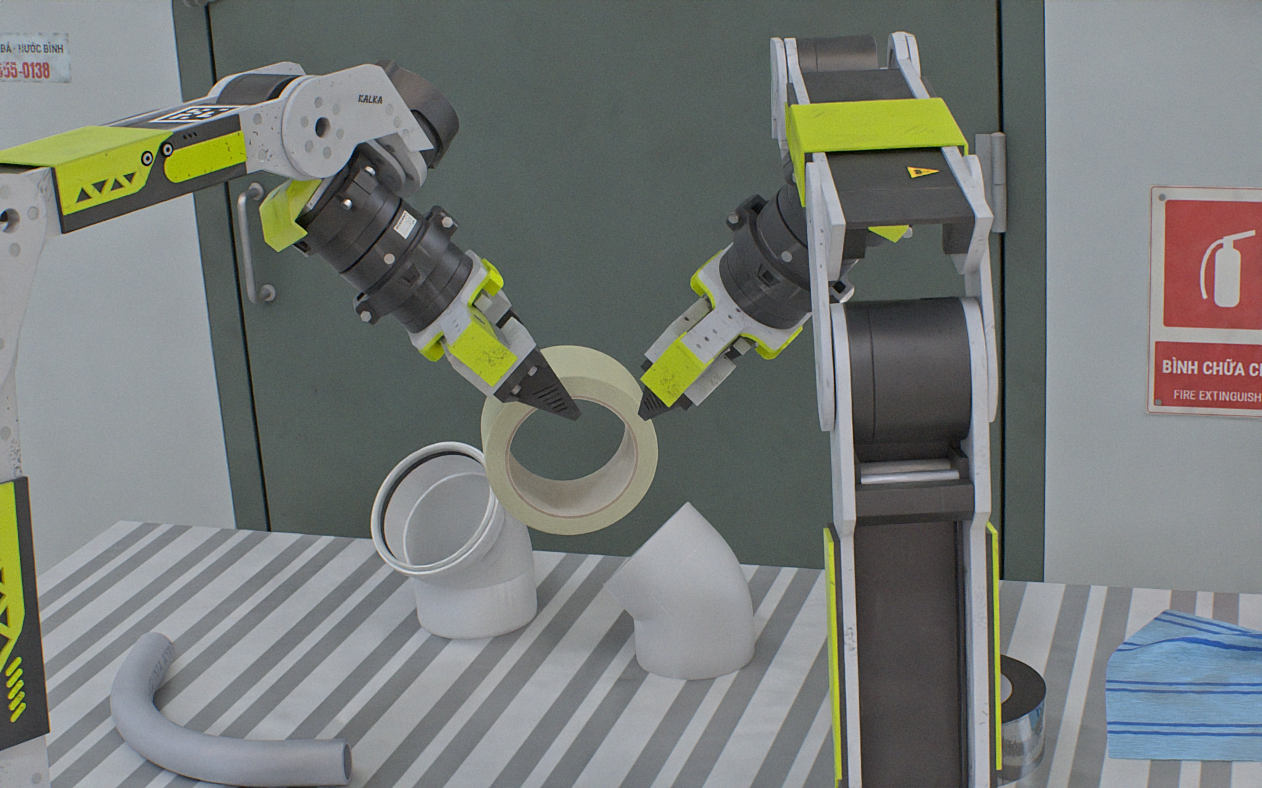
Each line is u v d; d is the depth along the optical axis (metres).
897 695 0.794
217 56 1.946
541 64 1.844
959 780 0.799
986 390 0.726
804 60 0.930
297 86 1.006
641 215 1.862
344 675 1.506
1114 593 1.564
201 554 1.769
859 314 0.737
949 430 0.739
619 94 1.830
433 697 1.461
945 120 0.814
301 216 1.065
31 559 0.901
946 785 0.799
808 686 1.441
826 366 0.733
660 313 1.889
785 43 0.942
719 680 1.461
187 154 0.945
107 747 1.404
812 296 0.774
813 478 1.896
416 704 1.451
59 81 2.010
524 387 1.099
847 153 0.787
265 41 1.924
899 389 0.727
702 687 1.451
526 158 1.879
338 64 1.908
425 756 1.370
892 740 0.797
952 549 0.784
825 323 0.735
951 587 0.787
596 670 1.490
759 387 1.882
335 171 1.032
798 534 1.920
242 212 1.951
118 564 1.756
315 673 1.512
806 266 1.003
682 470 1.936
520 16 1.834
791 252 1.001
